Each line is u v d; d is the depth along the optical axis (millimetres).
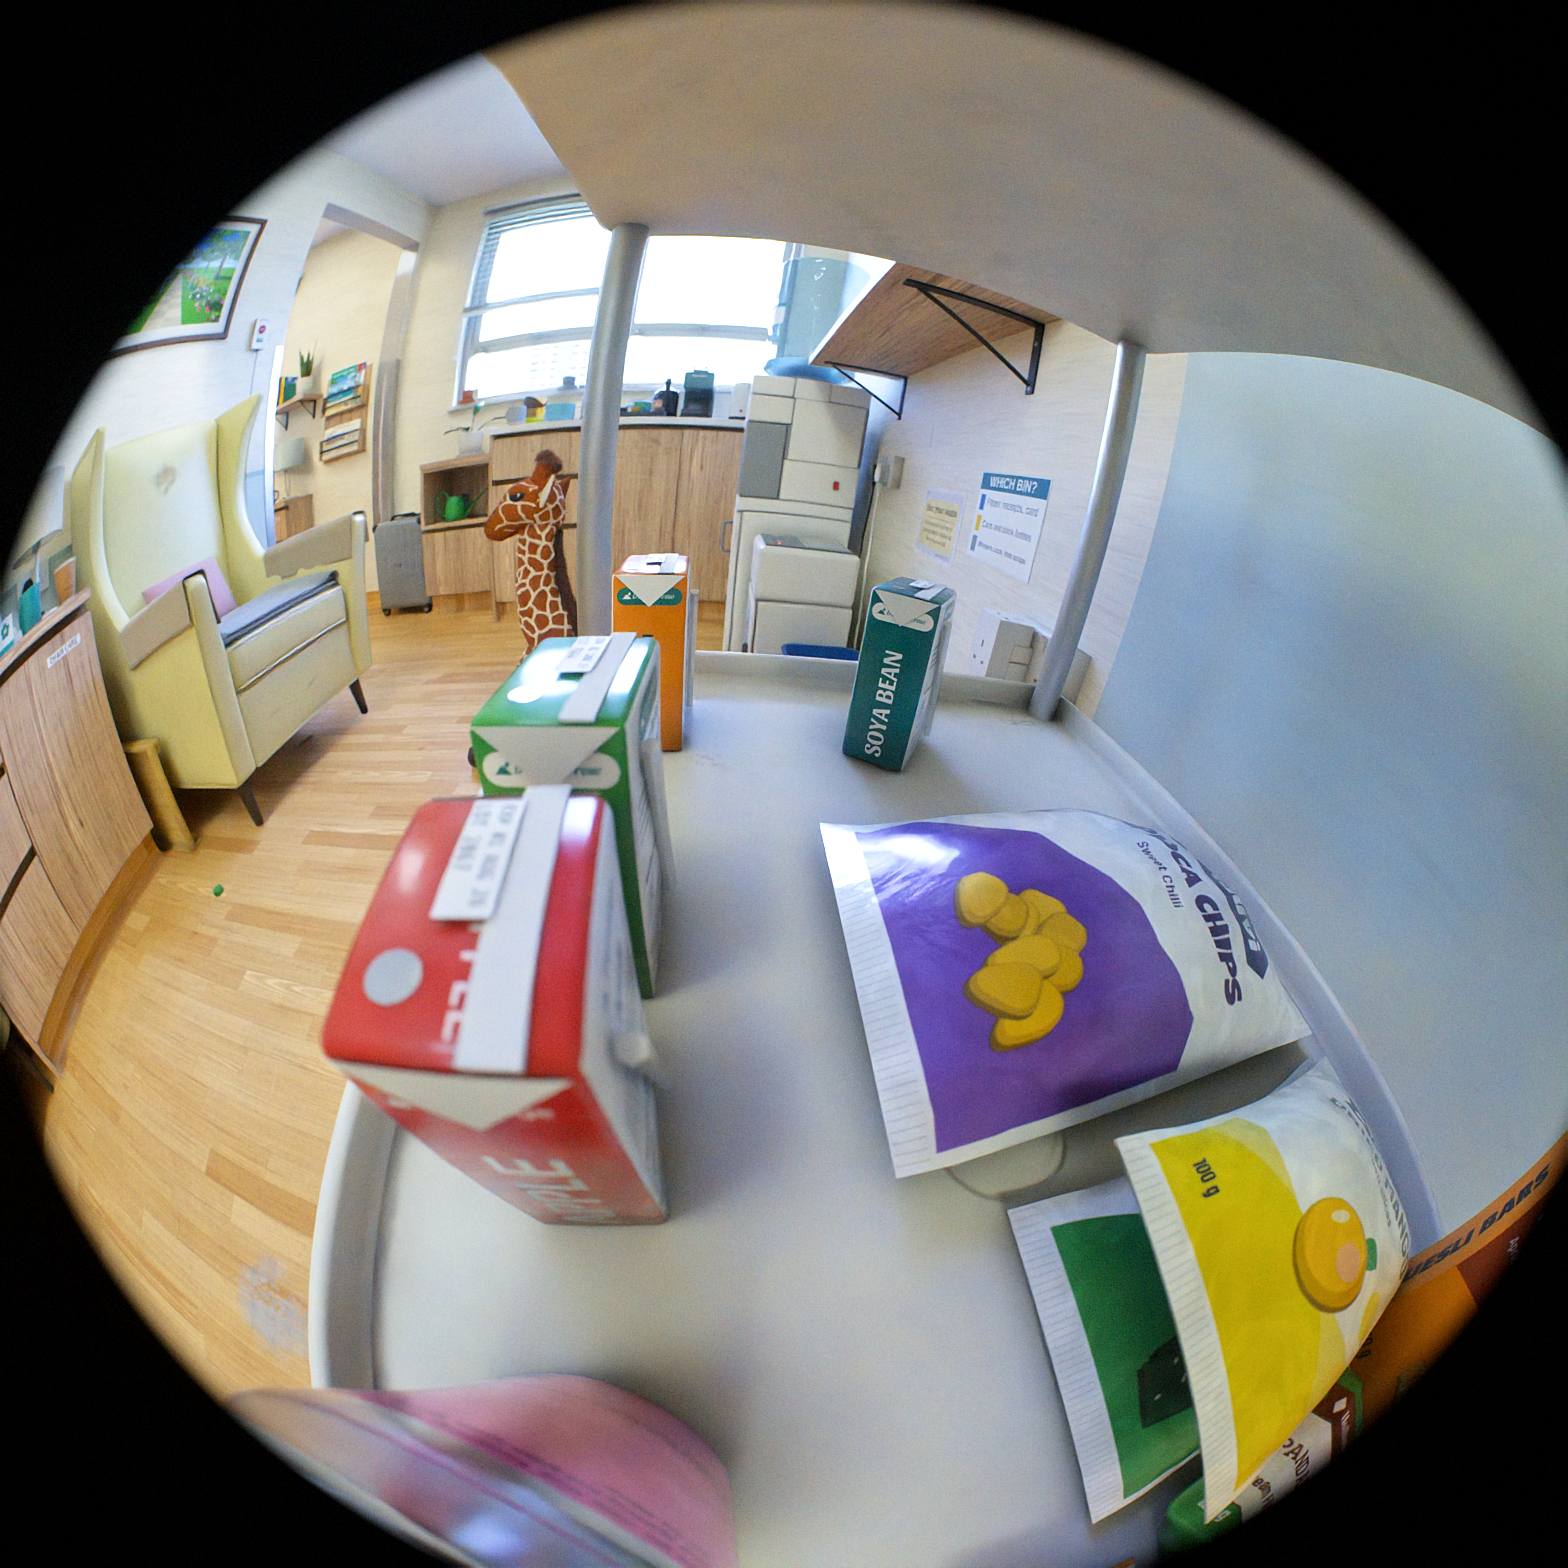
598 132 58
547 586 900
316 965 593
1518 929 73
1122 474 302
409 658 1630
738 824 258
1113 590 463
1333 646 223
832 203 145
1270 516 252
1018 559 639
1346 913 217
